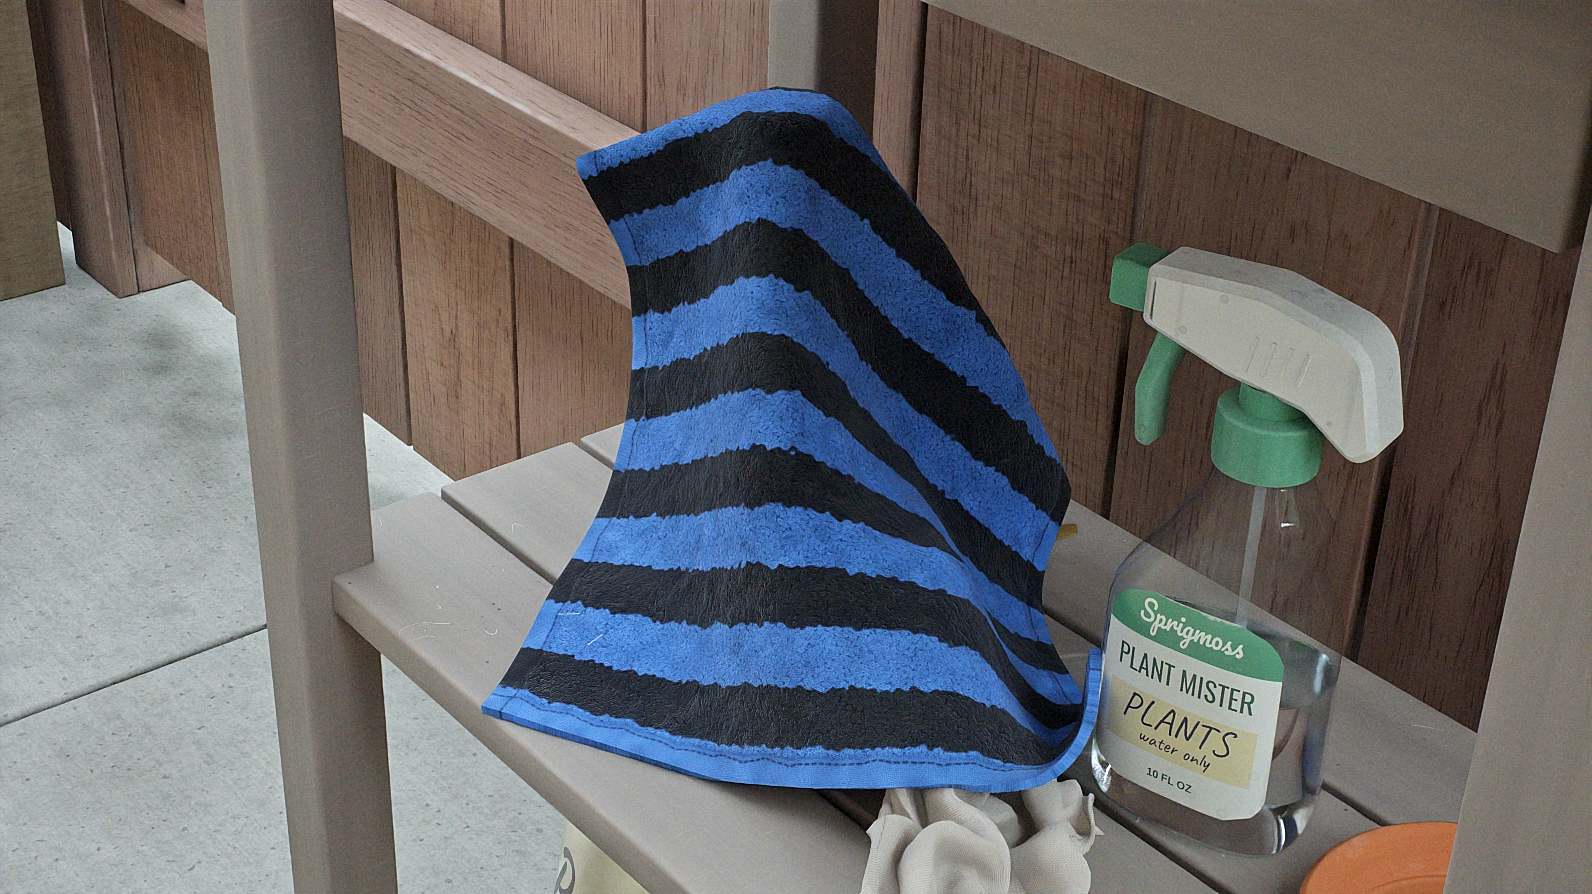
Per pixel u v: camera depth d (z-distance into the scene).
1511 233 0.426
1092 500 1.052
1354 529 0.930
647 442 0.909
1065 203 1.008
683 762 0.825
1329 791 0.835
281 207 0.849
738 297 0.855
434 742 1.433
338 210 0.866
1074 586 0.944
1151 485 1.017
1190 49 0.475
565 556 0.954
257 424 0.910
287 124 0.837
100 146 1.900
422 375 1.605
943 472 0.895
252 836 1.348
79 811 1.364
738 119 0.871
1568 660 0.435
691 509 0.869
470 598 0.924
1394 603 0.926
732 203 0.868
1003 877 0.755
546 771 0.831
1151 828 0.807
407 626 0.905
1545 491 0.427
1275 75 0.459
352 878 1.011
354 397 0.906
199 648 1.519
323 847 0.993
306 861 1.013
